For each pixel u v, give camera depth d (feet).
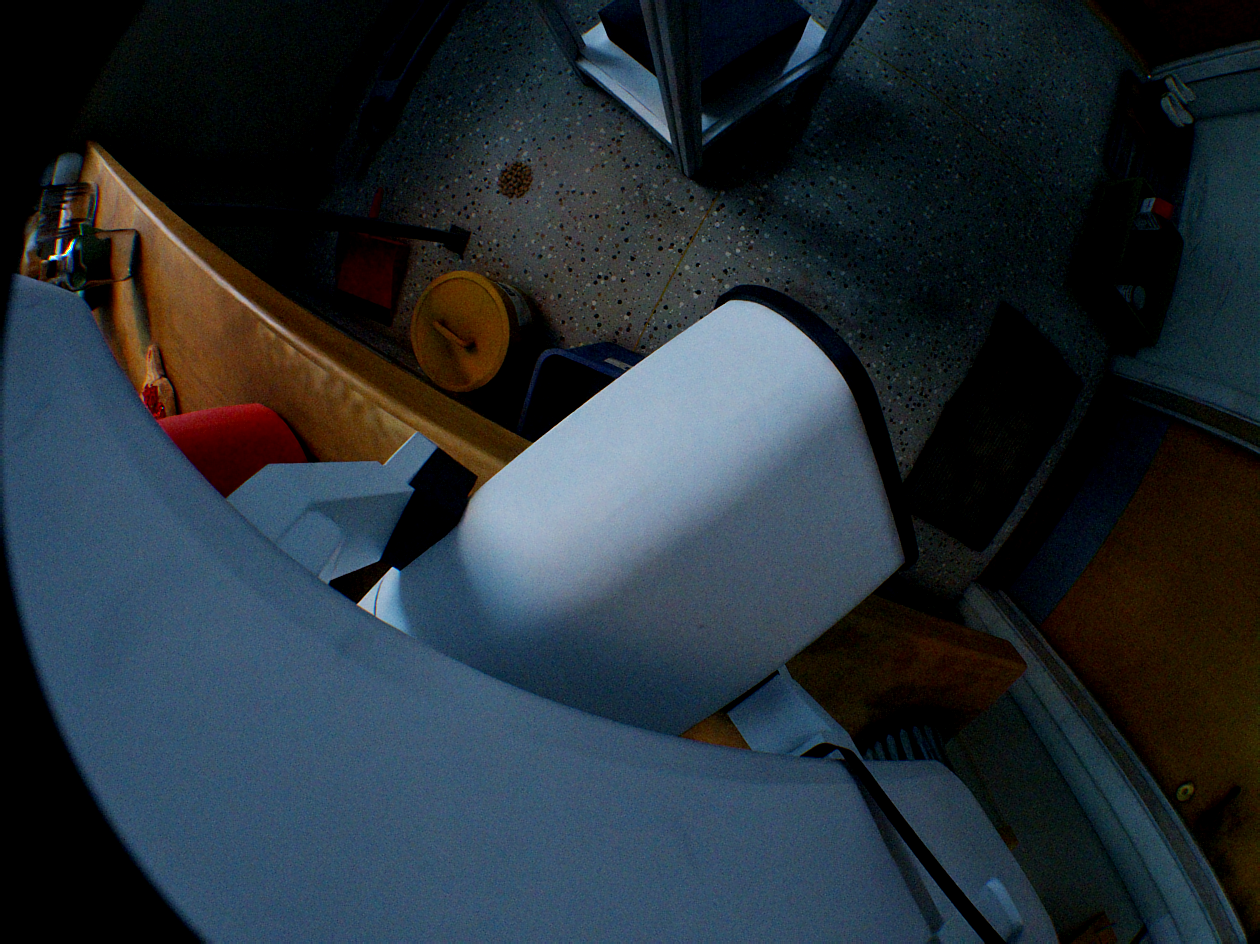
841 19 1.558
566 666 0.173
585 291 2.792
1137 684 1.949
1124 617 2.410
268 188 1.660
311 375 0.365
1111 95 2.178
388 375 0.422
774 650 0.235
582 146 2.442
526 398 1.966
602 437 0.184
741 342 0.194
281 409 0.373
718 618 0.202
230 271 0.322
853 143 2.520
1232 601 1.434
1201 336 2.090
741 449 0.176
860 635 0.521
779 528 0.197
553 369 2.130
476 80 2.140
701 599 0.192
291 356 0.353
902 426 3.240
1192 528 2.076
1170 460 2.526
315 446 0.395
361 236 2.323
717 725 0.576
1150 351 2.678
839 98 2.396
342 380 0.372
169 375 0.317
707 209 2.657
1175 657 1.736
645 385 0.197
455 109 2.207
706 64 1.658
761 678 0.244
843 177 2.608
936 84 2.329
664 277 2.797
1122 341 3.028
